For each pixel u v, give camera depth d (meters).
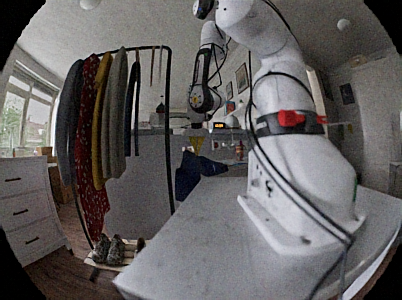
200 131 0.633
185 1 0.813
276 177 0.136
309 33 0.983
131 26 1.028
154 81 2.711
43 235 0.264
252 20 0.132
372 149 0.786
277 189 0.132
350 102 1.356
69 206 1.249
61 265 0.273
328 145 0.114
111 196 0.905
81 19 0.507
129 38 1.240
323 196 0.082
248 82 1.561
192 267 0.077
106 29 0.902
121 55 0.418
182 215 0.171
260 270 0.066
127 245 0.695
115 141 0.472
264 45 0.181
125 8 0.701
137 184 0.967
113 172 0.428
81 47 0.971
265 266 0.069
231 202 0.211
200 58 0.416
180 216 0.168
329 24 0.611
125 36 1.174
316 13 0.567
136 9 0.777
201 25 1.236
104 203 0.709
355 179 0.077
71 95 0.367
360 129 1.232
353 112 1.340
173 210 0.682
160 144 1.017
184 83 2.993
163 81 2.775
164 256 0.088
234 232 0.125
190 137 0.650
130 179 0.953
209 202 0.217
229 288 0.054
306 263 0.056
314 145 0.117
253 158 0.211
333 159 0.096
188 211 0.184
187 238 0.118
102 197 0.702
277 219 0.122
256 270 0.067
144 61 1.895
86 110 0.472
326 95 1.550
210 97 0.441
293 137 0.140
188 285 0.058
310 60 1.508
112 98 0.412
